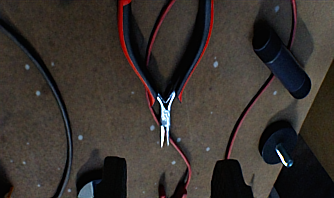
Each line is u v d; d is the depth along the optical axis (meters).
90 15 0.201
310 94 0.295
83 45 0.211
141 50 0.224
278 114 0.298
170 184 0.308
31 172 0.254
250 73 0.262
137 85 0.238
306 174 1.988
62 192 0.270
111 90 0.235
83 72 0.221
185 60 0.233
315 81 0.288
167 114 0.247
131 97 0.243
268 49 0.228
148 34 0.219
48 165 0.255
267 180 0.349
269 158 0.313
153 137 0.270
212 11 0.209
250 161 0.323
